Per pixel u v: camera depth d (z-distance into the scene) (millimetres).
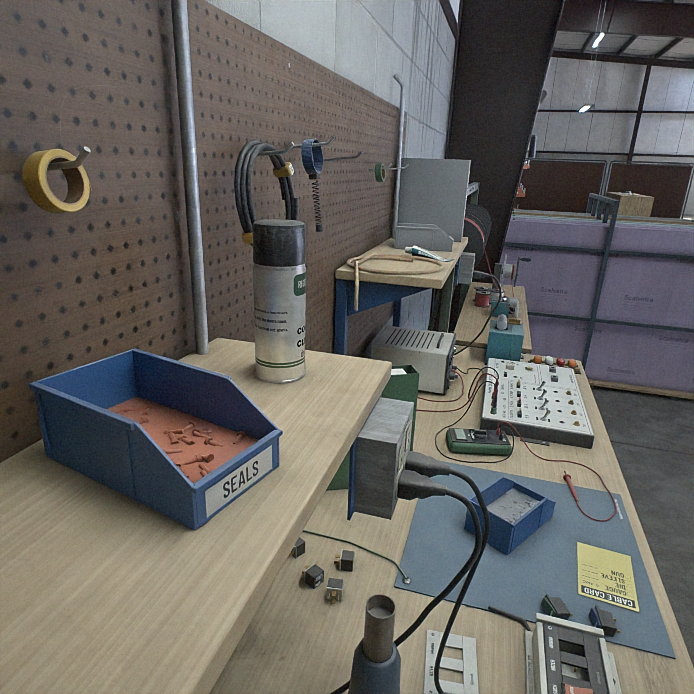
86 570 346
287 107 952
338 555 987
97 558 357
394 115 1791
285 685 762
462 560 1014
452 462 1354
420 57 2236
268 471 458
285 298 612
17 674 276
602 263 3799
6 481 436
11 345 463
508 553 1032
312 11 1068
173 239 672
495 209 3598
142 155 595
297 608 894
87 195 464
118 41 537
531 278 4025
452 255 1634
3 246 443
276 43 877
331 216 1277
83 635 300
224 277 811
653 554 2342
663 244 3679
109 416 396
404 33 1889
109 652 290
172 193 657
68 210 445
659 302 3822
